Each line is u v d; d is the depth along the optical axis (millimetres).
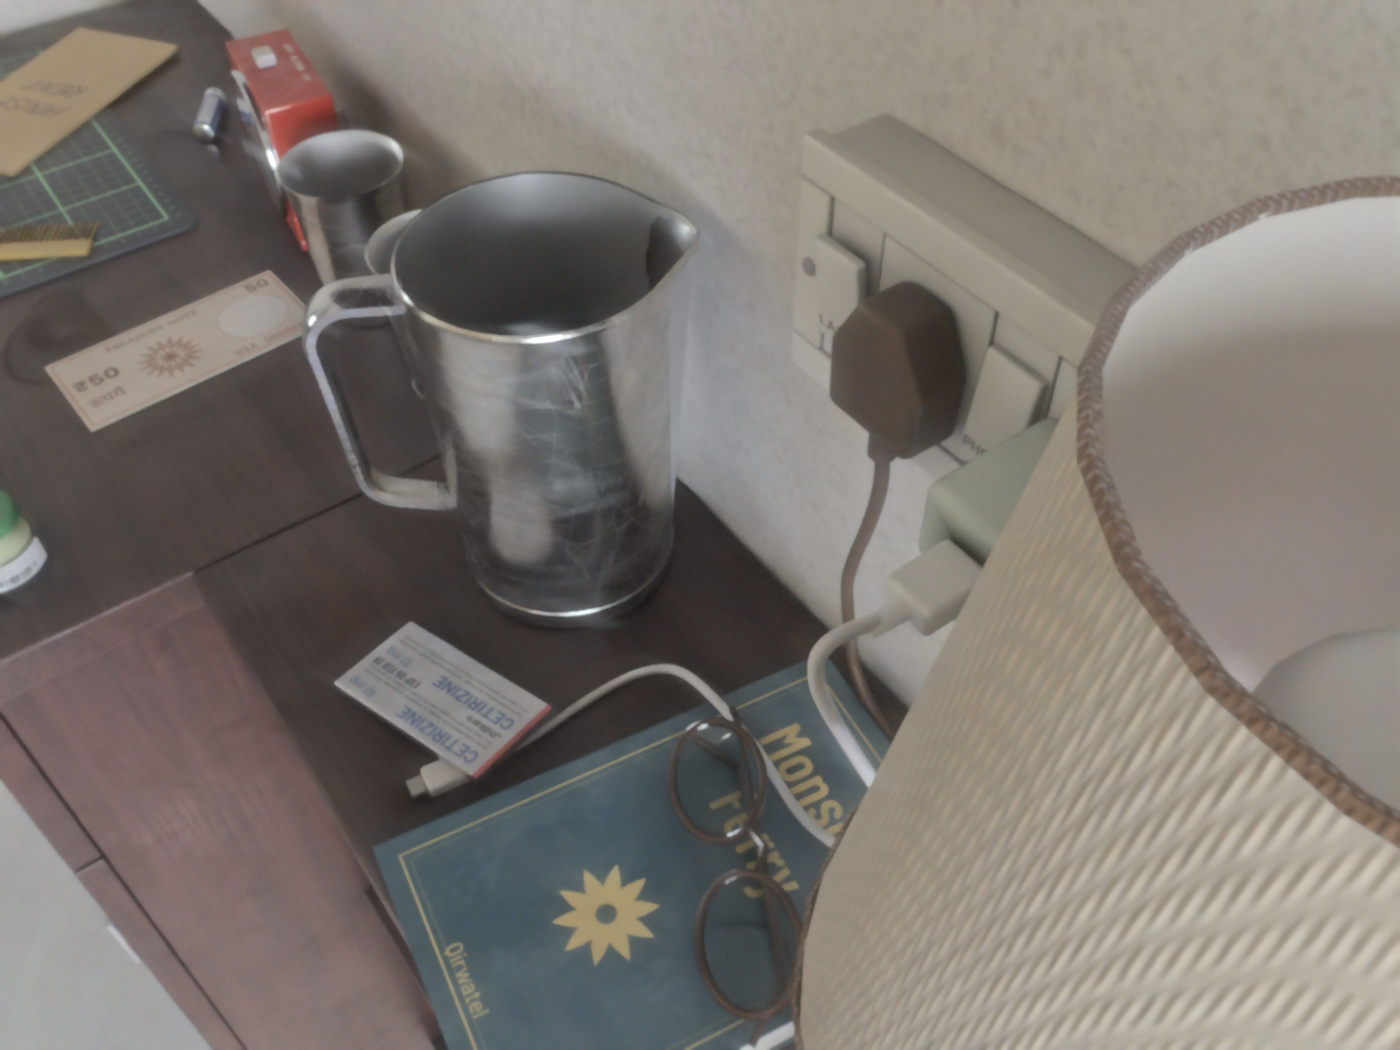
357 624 570
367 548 601
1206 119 292
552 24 532
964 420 369
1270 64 272
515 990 436
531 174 508
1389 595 265
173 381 681
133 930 736
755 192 462
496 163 647
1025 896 164
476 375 455
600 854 471
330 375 492
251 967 828
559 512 506
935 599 301
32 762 613
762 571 589
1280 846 125
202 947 782
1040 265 329
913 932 197
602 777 493
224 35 953
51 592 585
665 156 504
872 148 368
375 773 518
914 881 198
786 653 557
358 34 730
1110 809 145
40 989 1193
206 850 728
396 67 704
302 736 530
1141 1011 149
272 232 778
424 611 575
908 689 534
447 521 613
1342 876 120
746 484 574
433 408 493
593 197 512
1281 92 273
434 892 461
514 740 514
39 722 598
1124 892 146
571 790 489
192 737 665
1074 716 149
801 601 581
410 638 557
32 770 616
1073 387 325
